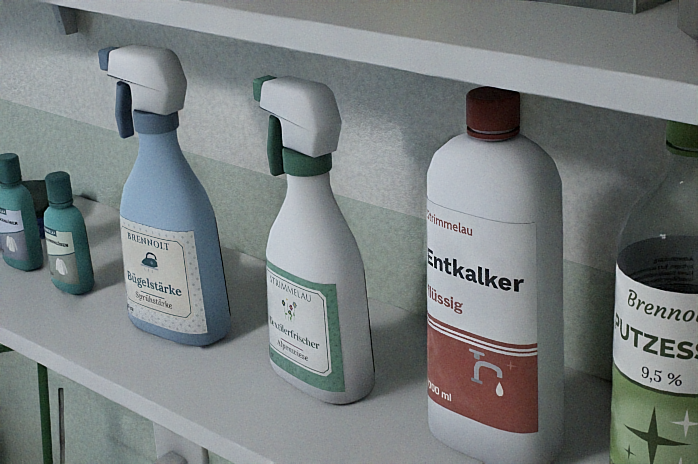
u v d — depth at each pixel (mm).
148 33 1203
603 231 906
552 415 826
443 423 860
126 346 1038
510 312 788
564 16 680
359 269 903
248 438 895
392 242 1062
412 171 1019
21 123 1420
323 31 696
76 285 1126
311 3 744
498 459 834
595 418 896
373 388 953
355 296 905
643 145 859
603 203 898
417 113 995
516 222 765
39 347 1048
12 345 1081
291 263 910
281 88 878
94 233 1275
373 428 899
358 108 1039
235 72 1132
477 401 829
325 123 863
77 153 1359
